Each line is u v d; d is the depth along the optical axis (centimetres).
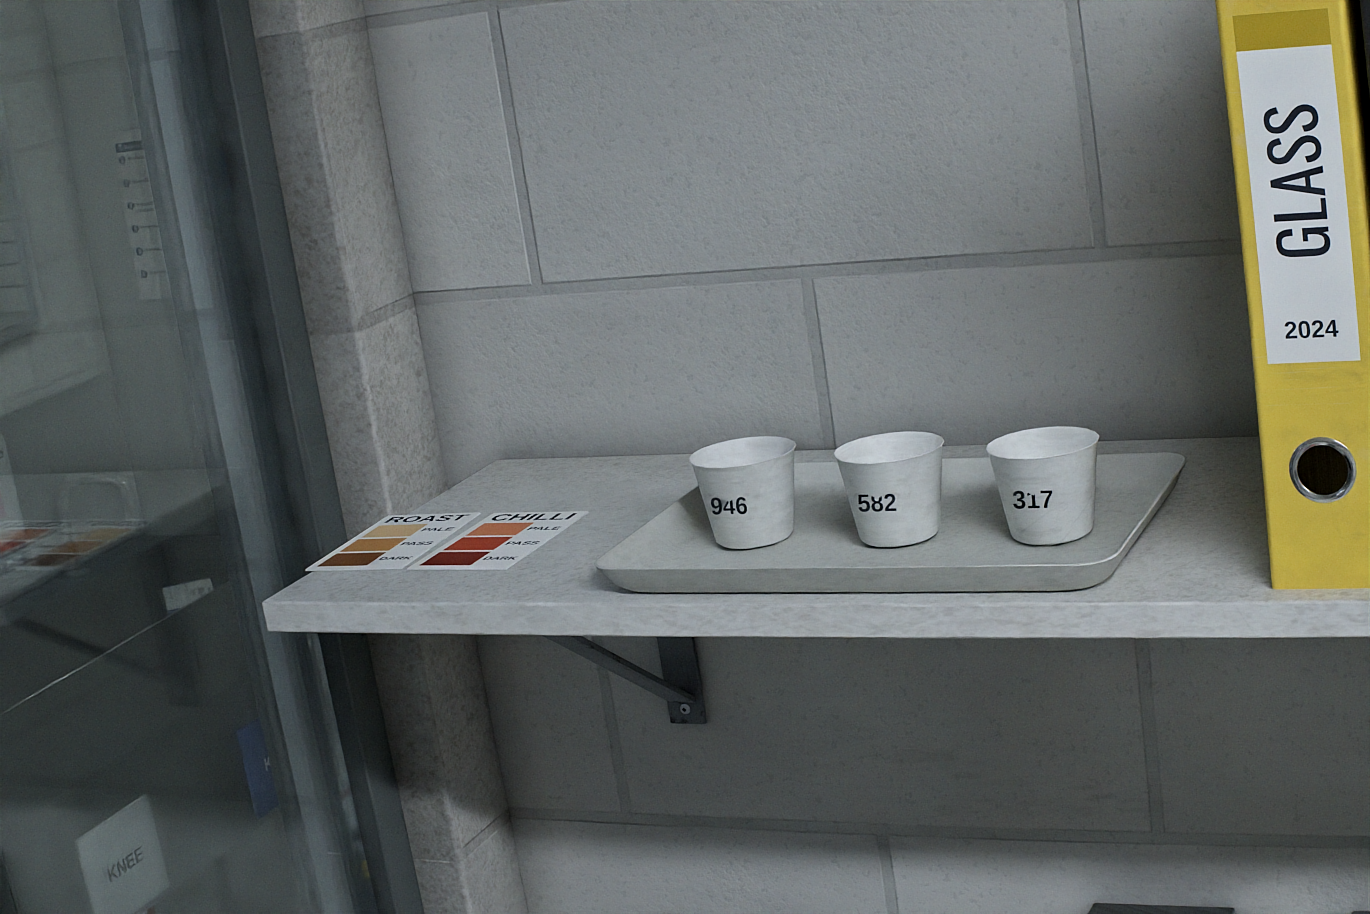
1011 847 154.1
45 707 133.2
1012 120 139.2
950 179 142.0
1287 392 108.0
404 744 162.8
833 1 141.7
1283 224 105.7
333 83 152.0
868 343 147.6
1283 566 110.6
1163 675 145.8
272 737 153.3
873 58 141.7
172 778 144.0
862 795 157.7
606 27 148.7
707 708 160.8
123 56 141.3
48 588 133.2
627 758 164.9
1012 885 154.9
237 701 150.7
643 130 149.8
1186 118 134.6
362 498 158.0
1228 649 143.4
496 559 136.6
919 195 143.2
